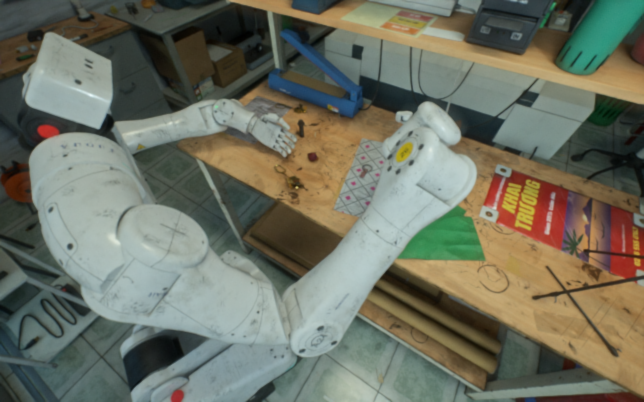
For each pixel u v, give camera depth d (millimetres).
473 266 696
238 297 350
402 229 369
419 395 1229
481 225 770
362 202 820
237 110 837
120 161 344
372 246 376
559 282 664
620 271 685
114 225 272
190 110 828
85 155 314
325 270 413
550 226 765
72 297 1220
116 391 1246
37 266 1618
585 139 2264
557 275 680
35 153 318
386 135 1007
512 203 815
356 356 1324
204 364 1007
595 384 640
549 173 887
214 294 325
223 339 357
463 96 1086
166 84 2522
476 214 793
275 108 1114
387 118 1069
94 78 331
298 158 938
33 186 297
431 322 1169
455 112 1147
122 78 1830
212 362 983
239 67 2489
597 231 755
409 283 1322
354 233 396
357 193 842
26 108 310
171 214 327
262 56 2642
